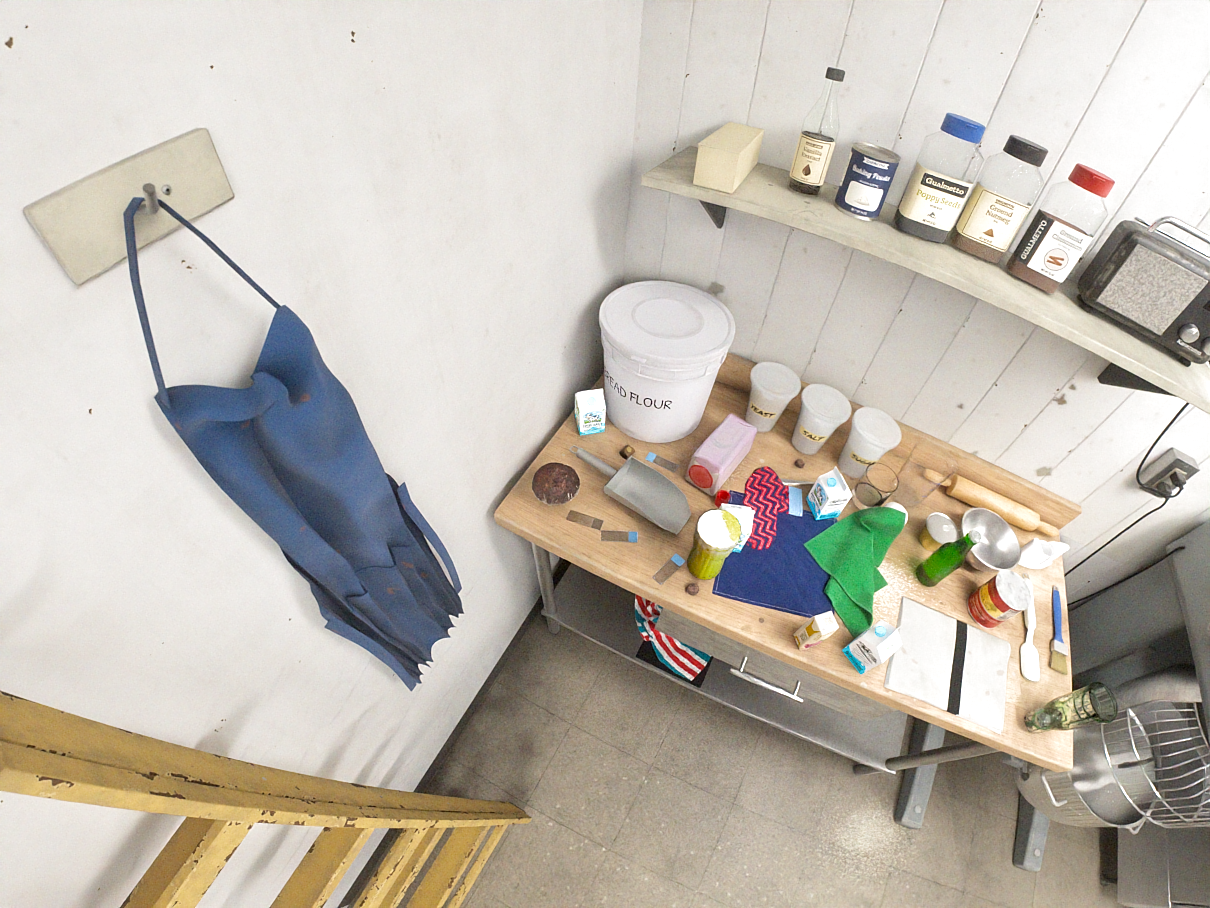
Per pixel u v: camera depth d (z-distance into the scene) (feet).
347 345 1.688
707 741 4.853
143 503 1.124
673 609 2.986
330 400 1.308
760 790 4.509
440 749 4.392
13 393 0.726
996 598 2.632
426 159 1.617
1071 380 2.600
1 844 0.820
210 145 0.886
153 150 0.776
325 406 1.282
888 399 3.534
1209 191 1.507
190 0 0.707
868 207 2.228
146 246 0.897
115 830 1.206
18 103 0.538
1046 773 3.032
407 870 2.523
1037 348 2.612
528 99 1.942
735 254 3.343
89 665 1.052
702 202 2.544
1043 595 2.938
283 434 1.192
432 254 1.896
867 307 3.113
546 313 3.041
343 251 1.484
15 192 0.599
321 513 1.696
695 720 5.001
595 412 3.564
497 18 1.530
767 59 2.283
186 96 0.815
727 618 2.861
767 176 2.586
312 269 1.402
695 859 4.072
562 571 6.028
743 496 3.432
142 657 1.230
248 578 1.607
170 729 1.393
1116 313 1.842
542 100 2.029
